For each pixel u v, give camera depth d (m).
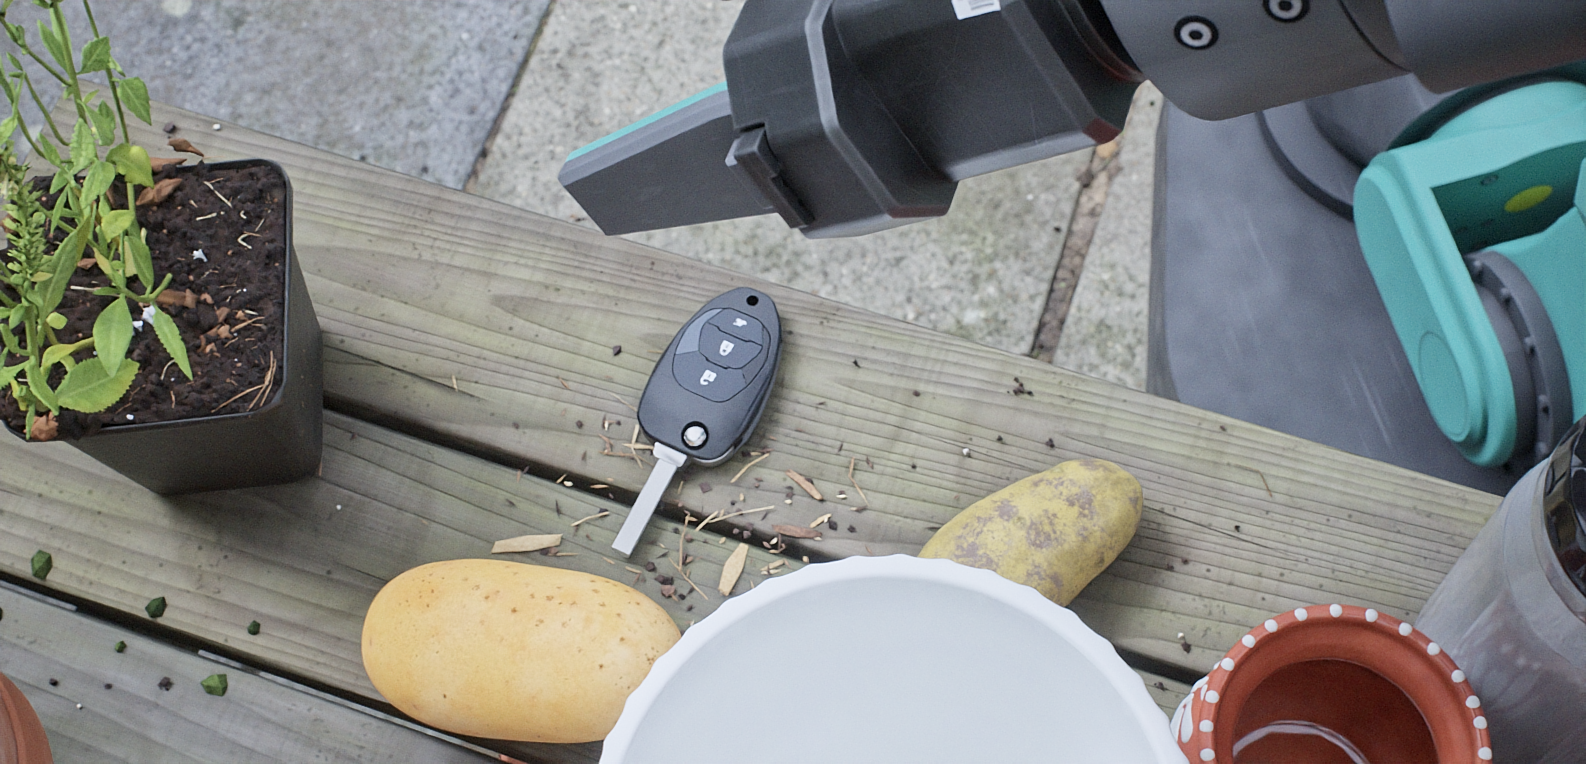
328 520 0.712
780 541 0.698
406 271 0.748
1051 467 0.705
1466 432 1.226
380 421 0.737
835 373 0.723
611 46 1.703
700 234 1.629
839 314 0.732
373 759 0.678
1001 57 0.393
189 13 1.739
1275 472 0.700
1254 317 1.389
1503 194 1.274
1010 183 1.632
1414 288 1.248
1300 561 0.687
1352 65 0.374
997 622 0.571
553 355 0.732
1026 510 0.662
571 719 0.639
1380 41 0.364
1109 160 1.641
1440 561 0.684
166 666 0.694
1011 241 1.611
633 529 0.697
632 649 0.640
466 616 0.643
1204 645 0.677
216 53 1.722
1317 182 1.404
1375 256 1.300
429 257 0.750
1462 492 0.693
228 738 0.683
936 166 0.422
